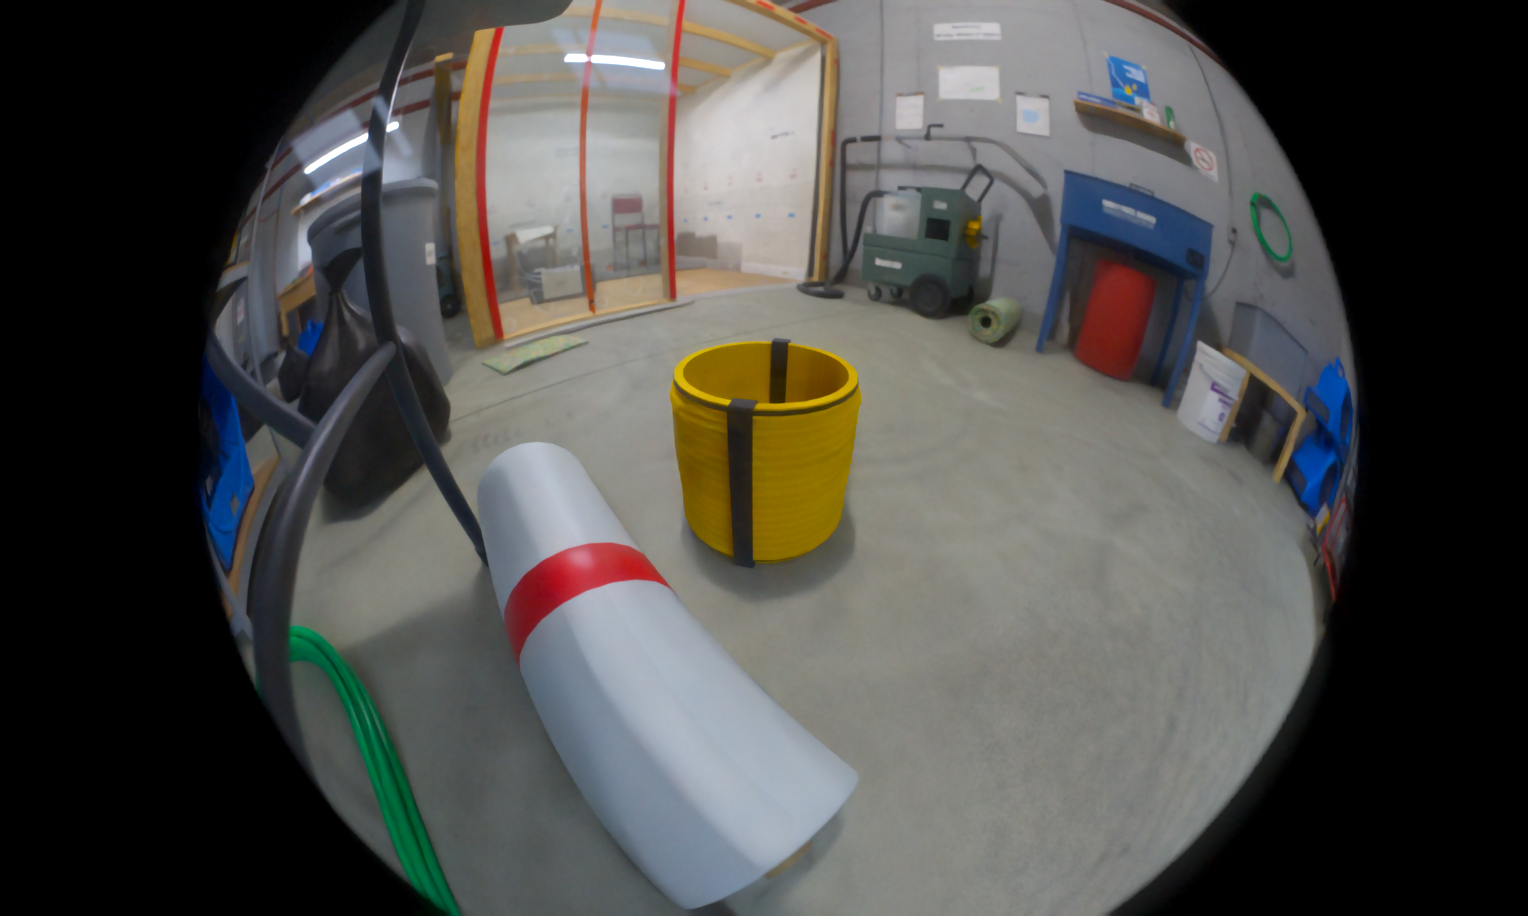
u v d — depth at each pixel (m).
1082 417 0.878
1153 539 0.439
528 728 0.225
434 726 0.180
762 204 2.731
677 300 1.907
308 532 0.292
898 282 1.936
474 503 0.481
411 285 0.655
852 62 1.813
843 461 0.413
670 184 1.552
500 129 1.944
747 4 1.153
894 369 1.077
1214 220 0.691
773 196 2.619
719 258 3.370
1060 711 0.243
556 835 0.138
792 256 2.739
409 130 1.291
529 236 2.277
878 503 0.549
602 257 3.422
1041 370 1.237
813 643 0.349
